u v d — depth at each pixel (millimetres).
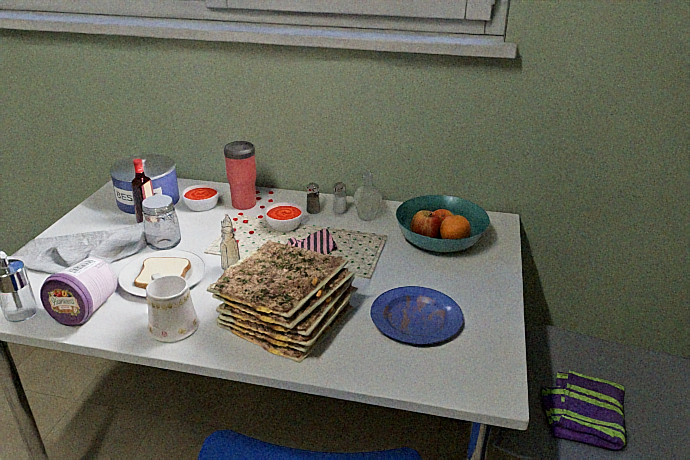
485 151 1599
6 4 1770
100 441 1886
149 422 1952
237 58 1625
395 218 1625
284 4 1569
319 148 1703
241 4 1594
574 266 1708
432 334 1193
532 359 1548
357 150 1680
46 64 1766
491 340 1197
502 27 1499
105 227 1577
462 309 1283
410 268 1417
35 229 2100
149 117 1777
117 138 1838
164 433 1914
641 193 1562
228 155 1579
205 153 1795
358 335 1208
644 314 1734
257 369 1124
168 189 1643
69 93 1797
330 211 1657
